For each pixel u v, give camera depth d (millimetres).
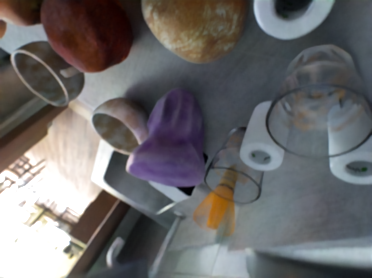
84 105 2069
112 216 962
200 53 197
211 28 176
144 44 277
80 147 2800
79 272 823
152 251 898
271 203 382
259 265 75
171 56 274
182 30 179
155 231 1063
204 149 379
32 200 7828
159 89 322
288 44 212
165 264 687
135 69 313
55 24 231
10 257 6956
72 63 266
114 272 67
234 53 239
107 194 2885
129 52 282
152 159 214
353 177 199
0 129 1717
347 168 202
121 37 247
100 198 2825
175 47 198
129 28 254
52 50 296
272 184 372
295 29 136
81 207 5343
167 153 213
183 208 642
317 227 273
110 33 234
